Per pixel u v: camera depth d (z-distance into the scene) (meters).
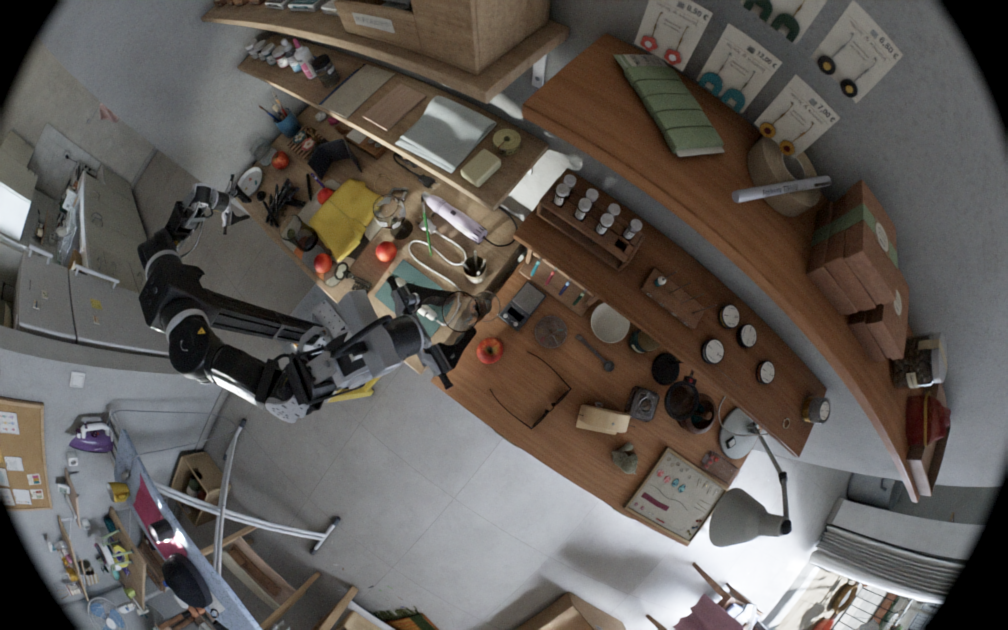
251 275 1.704
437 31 0.249
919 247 0.151
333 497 1.453
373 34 0.295
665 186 0.242
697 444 0.808
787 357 0.501
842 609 0.864
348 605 1.185
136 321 1.025
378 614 1.289
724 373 0.500
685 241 0.525
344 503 1.448
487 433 1.528
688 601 1.265
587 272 0.538
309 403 0.366
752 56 0.157
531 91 0.455
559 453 0.816
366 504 1.450
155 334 1.127
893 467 0.369
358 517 1.433
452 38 0.249
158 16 0.281
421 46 0.282
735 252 0.234
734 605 0.866
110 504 0.659
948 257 0.109
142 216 1.860
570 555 1.385
